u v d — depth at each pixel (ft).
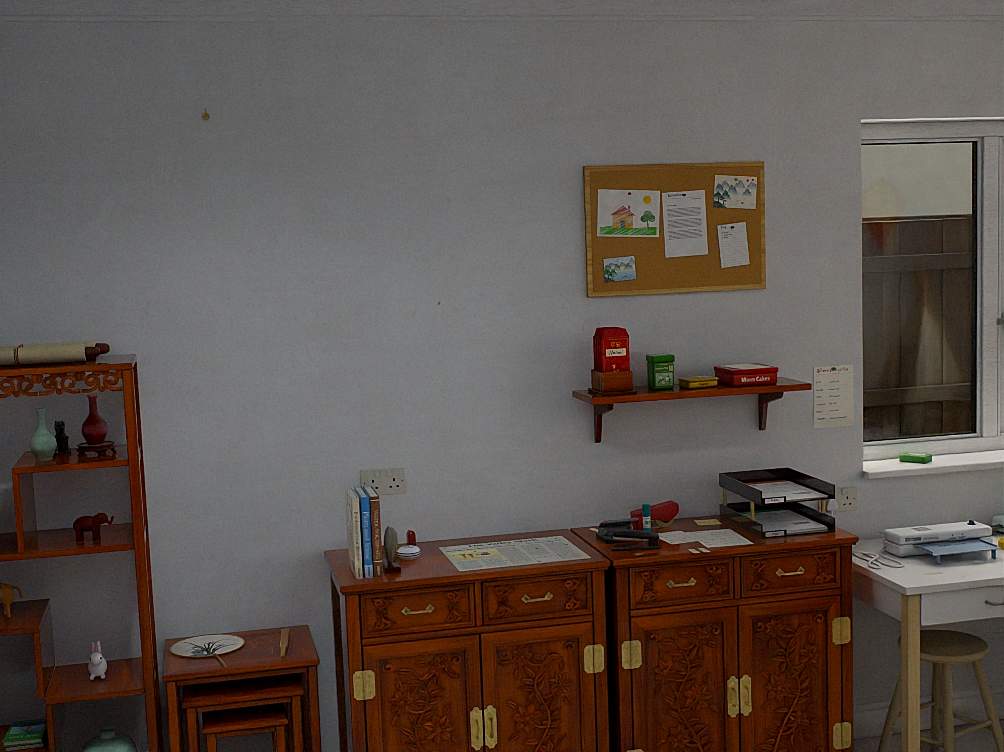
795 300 14.487
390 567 12.496
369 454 13.573
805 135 14.316
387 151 13.300
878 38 14.397
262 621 13.494
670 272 14.058
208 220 12.967
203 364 13.097
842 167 14.454
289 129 13.056
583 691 12.778
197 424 13.143
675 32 13.863
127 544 12.082
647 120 13.891
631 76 13.802
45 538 12.452
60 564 12.977
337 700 13.583
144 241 12.849
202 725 12.355
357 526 12.267
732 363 14.392
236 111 12.923
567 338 13.933
